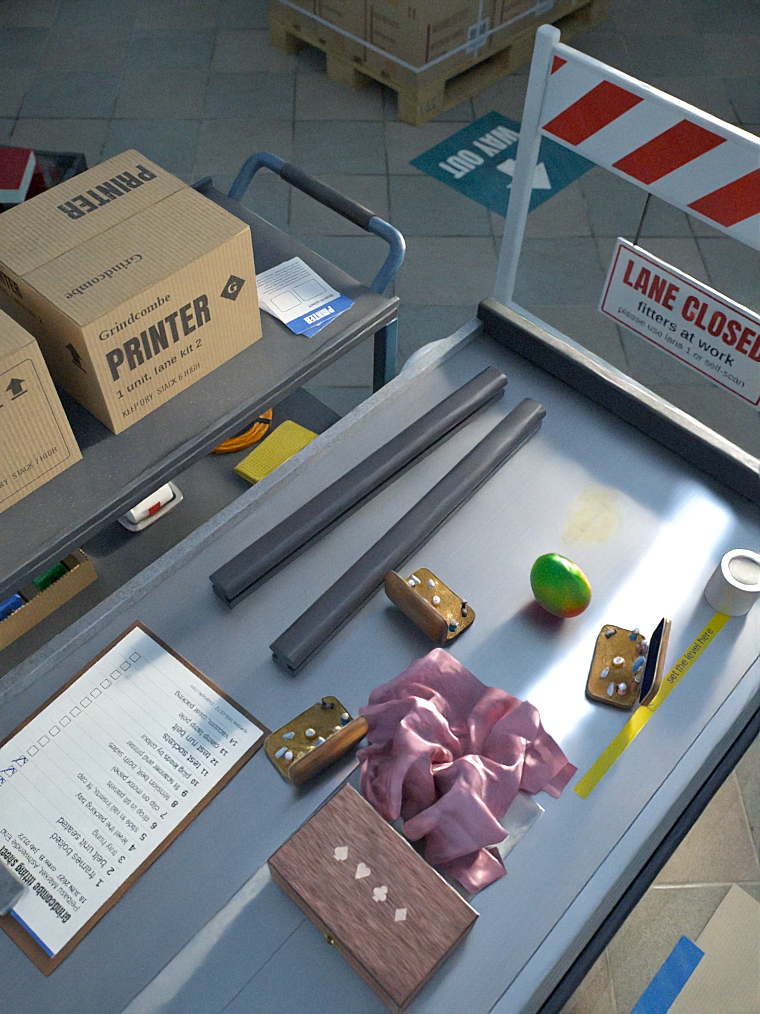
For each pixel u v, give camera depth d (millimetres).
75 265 1121
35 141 3144
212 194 1539
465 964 879
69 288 1095
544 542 1176
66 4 3723
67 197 1201
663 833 959
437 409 1250
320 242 2861
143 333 1145
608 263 2838
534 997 851
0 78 3377
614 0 3871
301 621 1048
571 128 1767
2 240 1145
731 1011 1617
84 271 1114
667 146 1637
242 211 1514
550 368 1348
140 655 1058
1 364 1004
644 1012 1612
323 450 1238
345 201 1433
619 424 1302
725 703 1027
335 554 1155
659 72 3530
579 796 980
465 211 2975
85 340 1077
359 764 993
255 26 3657
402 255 1395
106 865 918
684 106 1577
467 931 857
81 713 1013
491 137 3232
